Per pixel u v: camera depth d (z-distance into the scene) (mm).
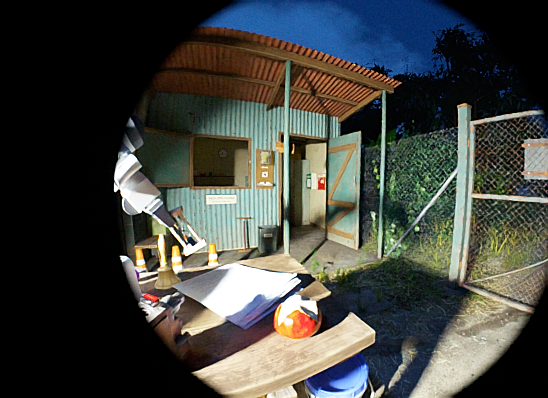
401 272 2528
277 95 3093
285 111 2132
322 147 4676
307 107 3579
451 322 1508
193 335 348
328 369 865
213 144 4974
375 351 1248
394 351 1242
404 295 1971
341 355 352
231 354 317
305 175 5325
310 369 315
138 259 1650
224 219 3131
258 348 340
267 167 3388
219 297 480
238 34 1751
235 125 3100
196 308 440
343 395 706
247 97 3078
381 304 1805
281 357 324
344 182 3540
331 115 3936
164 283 507
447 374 1006
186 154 2717
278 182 3520
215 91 2761
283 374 288
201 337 347
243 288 529
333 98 3162
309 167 5364
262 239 3145
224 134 3023
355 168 3307
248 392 252
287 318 363
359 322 430
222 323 402
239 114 3104
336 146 3677
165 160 2430
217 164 5069
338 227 3726
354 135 3294
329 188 3900
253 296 489
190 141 2733
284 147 2170
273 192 3506
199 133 2840
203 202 2958
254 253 3107
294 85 2823
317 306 405
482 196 1782
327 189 3954
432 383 957
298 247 3475
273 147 3440
